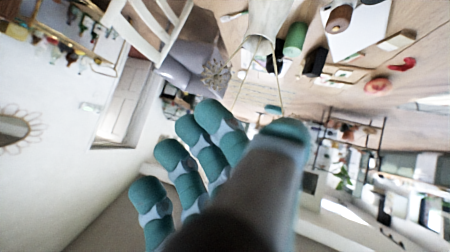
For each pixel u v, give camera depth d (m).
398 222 5.764
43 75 2.035
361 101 1.076
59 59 2.116
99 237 2.961
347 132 4.721
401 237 5.297
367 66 0.731
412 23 0.515
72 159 2.518
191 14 1.829
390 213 5.853
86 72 2.379
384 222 6.019
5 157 1.984
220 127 0.084
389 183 6.371
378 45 0.592
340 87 0.929
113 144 3.253
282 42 0.697
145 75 3.701
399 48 0.606
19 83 1.911
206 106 0.085
